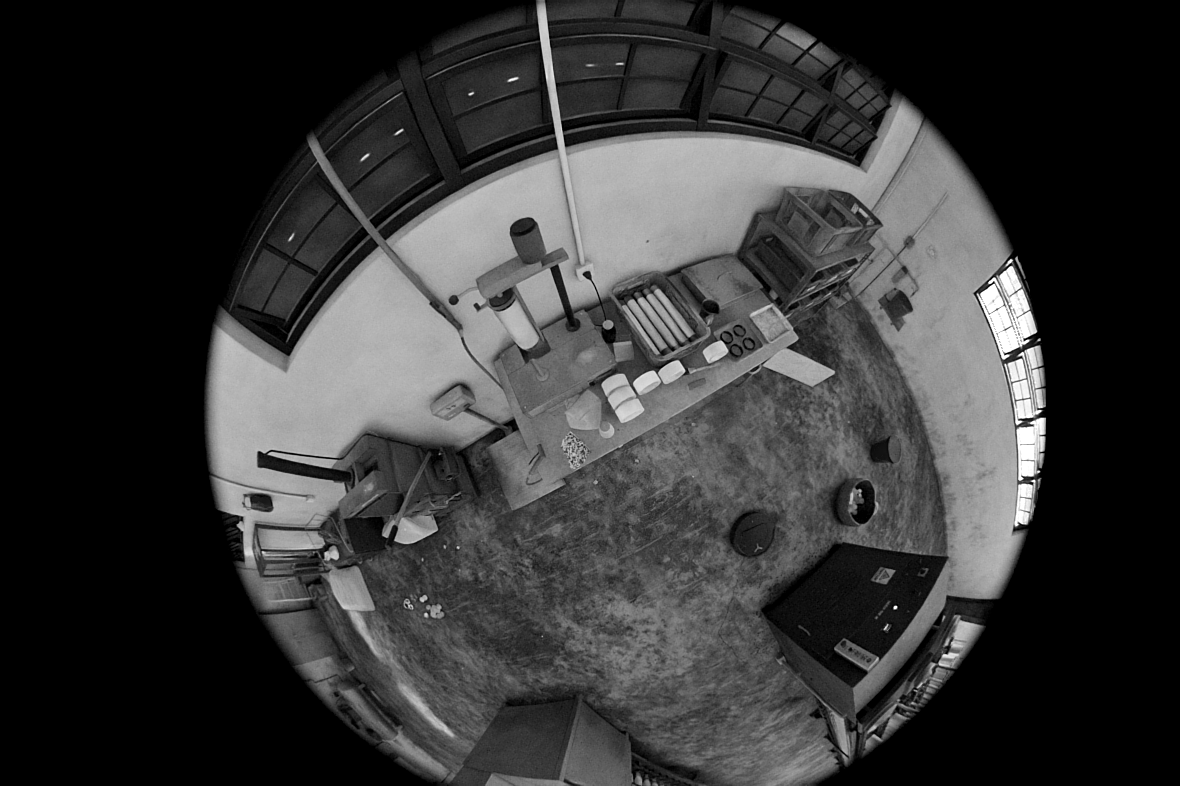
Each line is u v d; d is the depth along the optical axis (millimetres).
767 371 2064
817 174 833
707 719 1184
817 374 1838
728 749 922
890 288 1732
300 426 543
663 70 1722
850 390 2021
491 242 666
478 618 1531
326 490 983
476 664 1372
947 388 1367
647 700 1316
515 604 1591
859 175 825
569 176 569
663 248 1118
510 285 713
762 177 826
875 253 1677
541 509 1799
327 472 642
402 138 606
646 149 575
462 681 1272
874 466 1818
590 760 584
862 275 2035
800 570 1622
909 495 1699
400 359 813
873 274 1870
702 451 1901
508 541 1730
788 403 1990
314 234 1228
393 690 943
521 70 1142
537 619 1561
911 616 417
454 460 1449
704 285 1204
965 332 882
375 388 818
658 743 1075
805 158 704
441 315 792
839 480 1806
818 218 781
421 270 583
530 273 699
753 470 1857
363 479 820
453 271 671
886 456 1611
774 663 1361
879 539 1614
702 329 1121
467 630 1484
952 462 1400
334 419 722
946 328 1152
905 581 667
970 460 1057
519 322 857
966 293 680
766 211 1099
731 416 1966
